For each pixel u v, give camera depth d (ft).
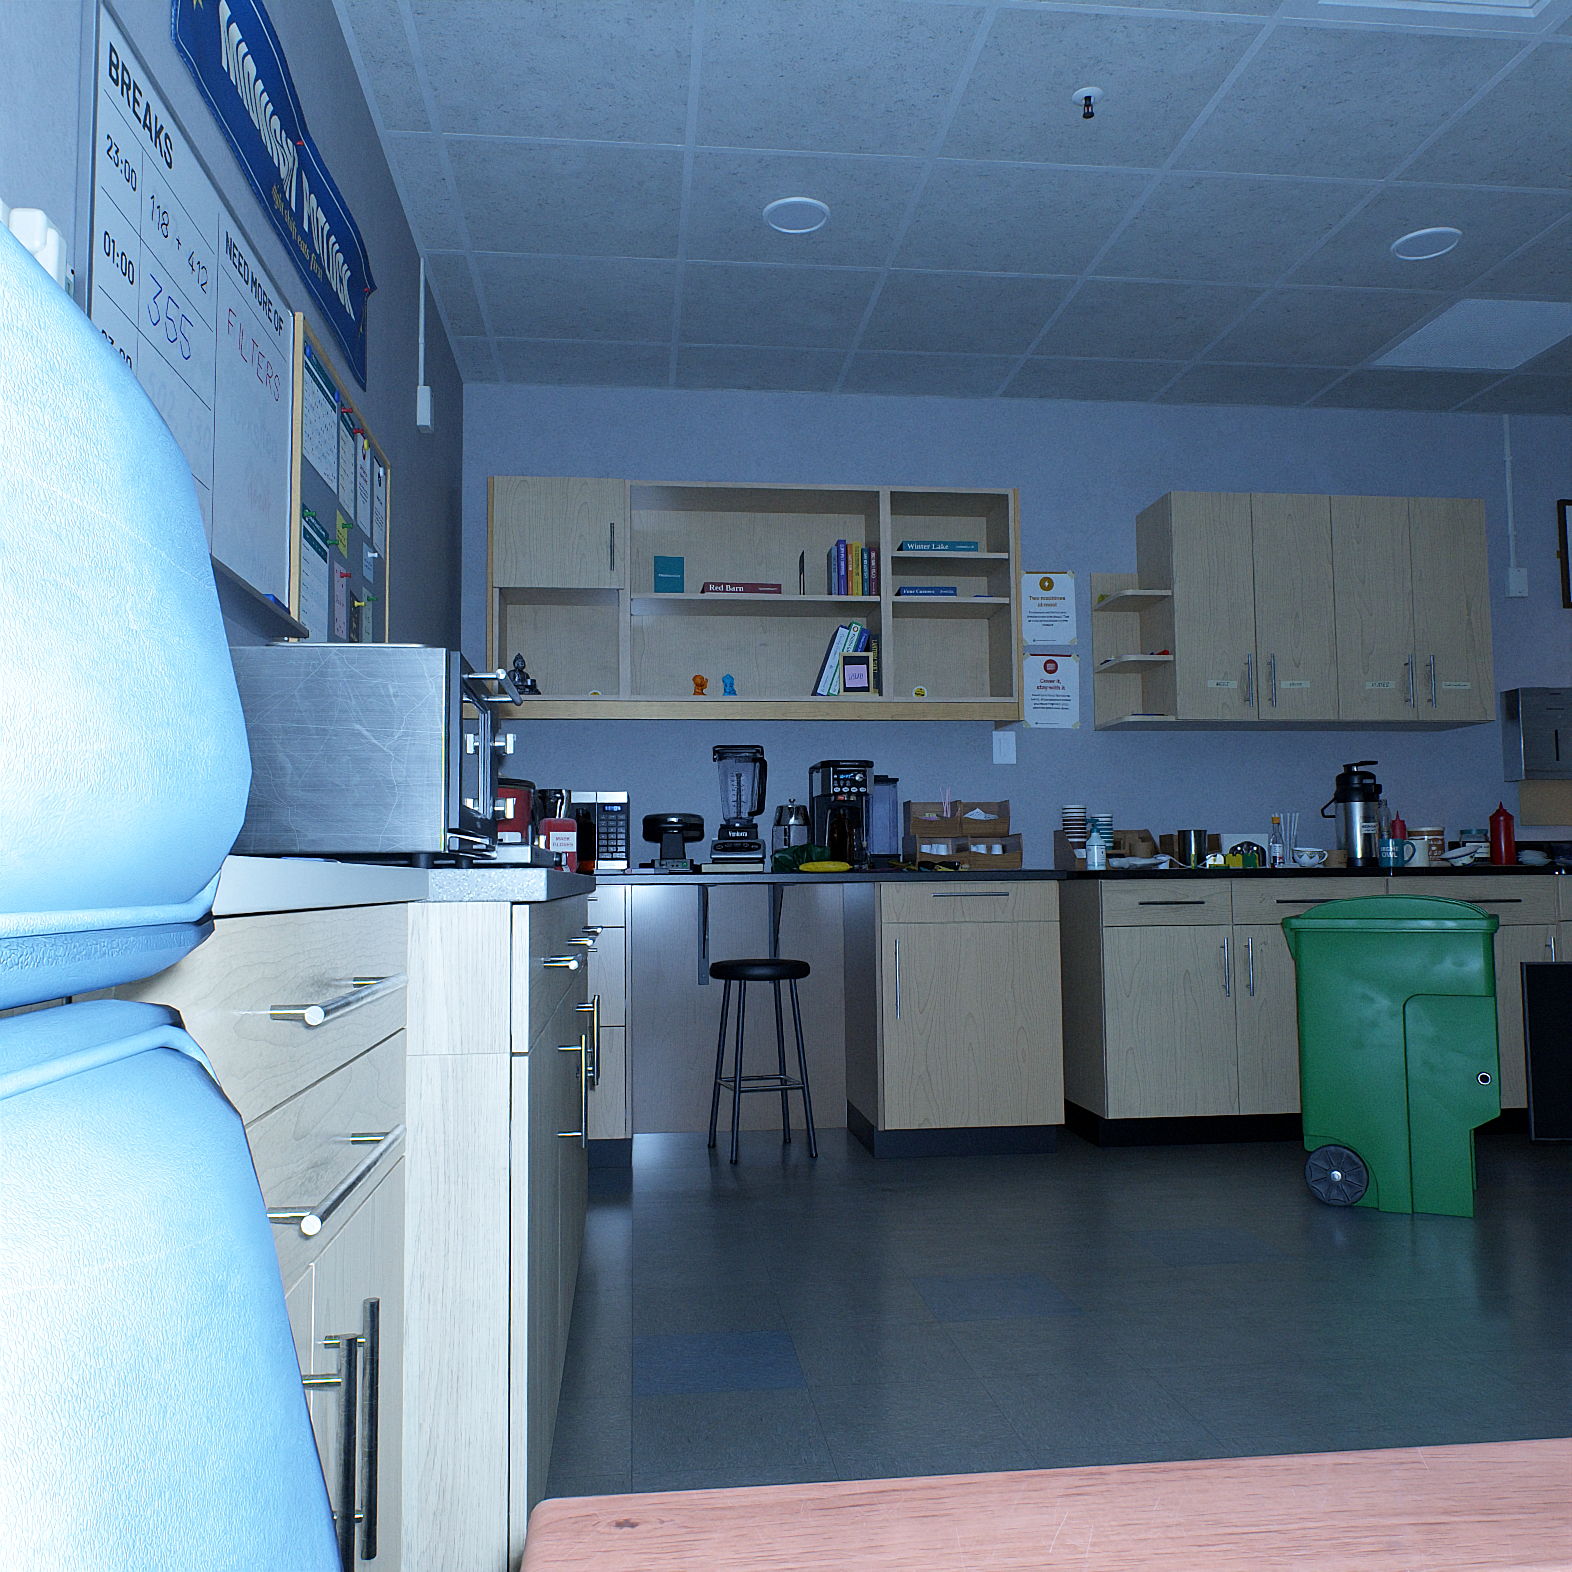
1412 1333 8.454
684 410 16.190
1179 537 15.599
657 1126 15.475
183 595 1.121
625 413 16.108
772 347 14.943
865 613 15.943
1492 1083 11.273
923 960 13.832
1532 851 16.090
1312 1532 1.717
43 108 4.596
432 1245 4.672
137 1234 0.911
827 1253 10.405
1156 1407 7.315
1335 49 9.662
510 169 11.173
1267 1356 8.075
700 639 15.968
